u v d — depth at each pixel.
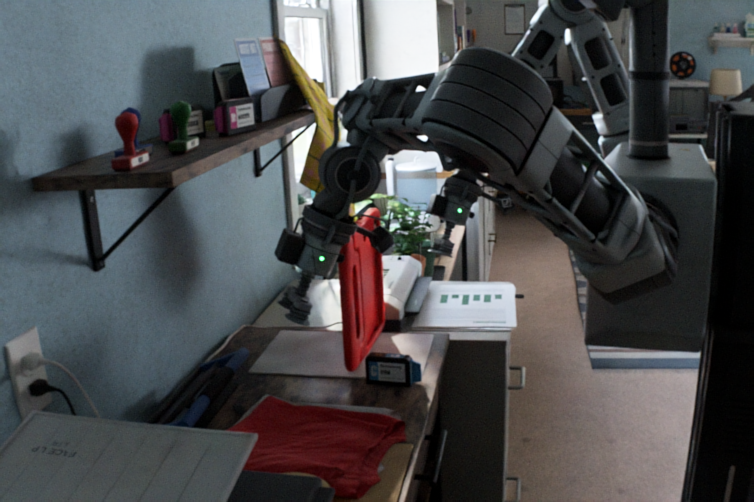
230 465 0.648
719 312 1.041
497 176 0.697
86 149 1.069
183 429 0.699
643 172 0.980
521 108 0.616
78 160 1.049
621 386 2.809
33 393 0.918
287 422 1.181
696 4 5.221
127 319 1.193
